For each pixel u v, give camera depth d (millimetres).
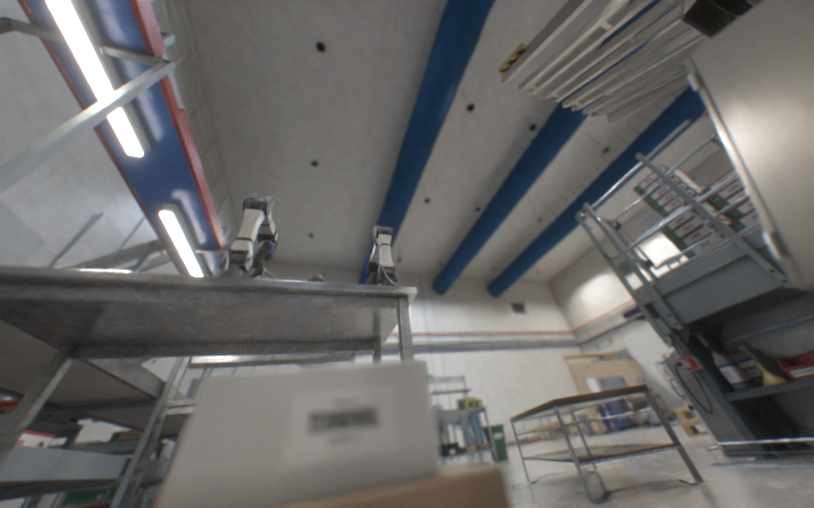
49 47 1360
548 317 19098
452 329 15915
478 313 17308
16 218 3345
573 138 11169
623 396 1679
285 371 392
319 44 7391
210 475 308
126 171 1926
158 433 1737
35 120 3765
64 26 1220
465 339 15763
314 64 7926
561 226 13603
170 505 287
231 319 981
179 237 2314
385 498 301
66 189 4325
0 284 667
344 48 7720
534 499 1603
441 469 464
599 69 1532
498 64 8589
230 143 9422
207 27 6979
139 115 1658
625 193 14337
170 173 1983
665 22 1234
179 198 2160
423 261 16843
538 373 15877
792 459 1509
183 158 1907
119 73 1483
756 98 556
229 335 1083
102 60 1373
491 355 15636
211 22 6915
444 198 12857
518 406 14190
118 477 1565
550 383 15704
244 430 340
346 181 11334
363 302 955
